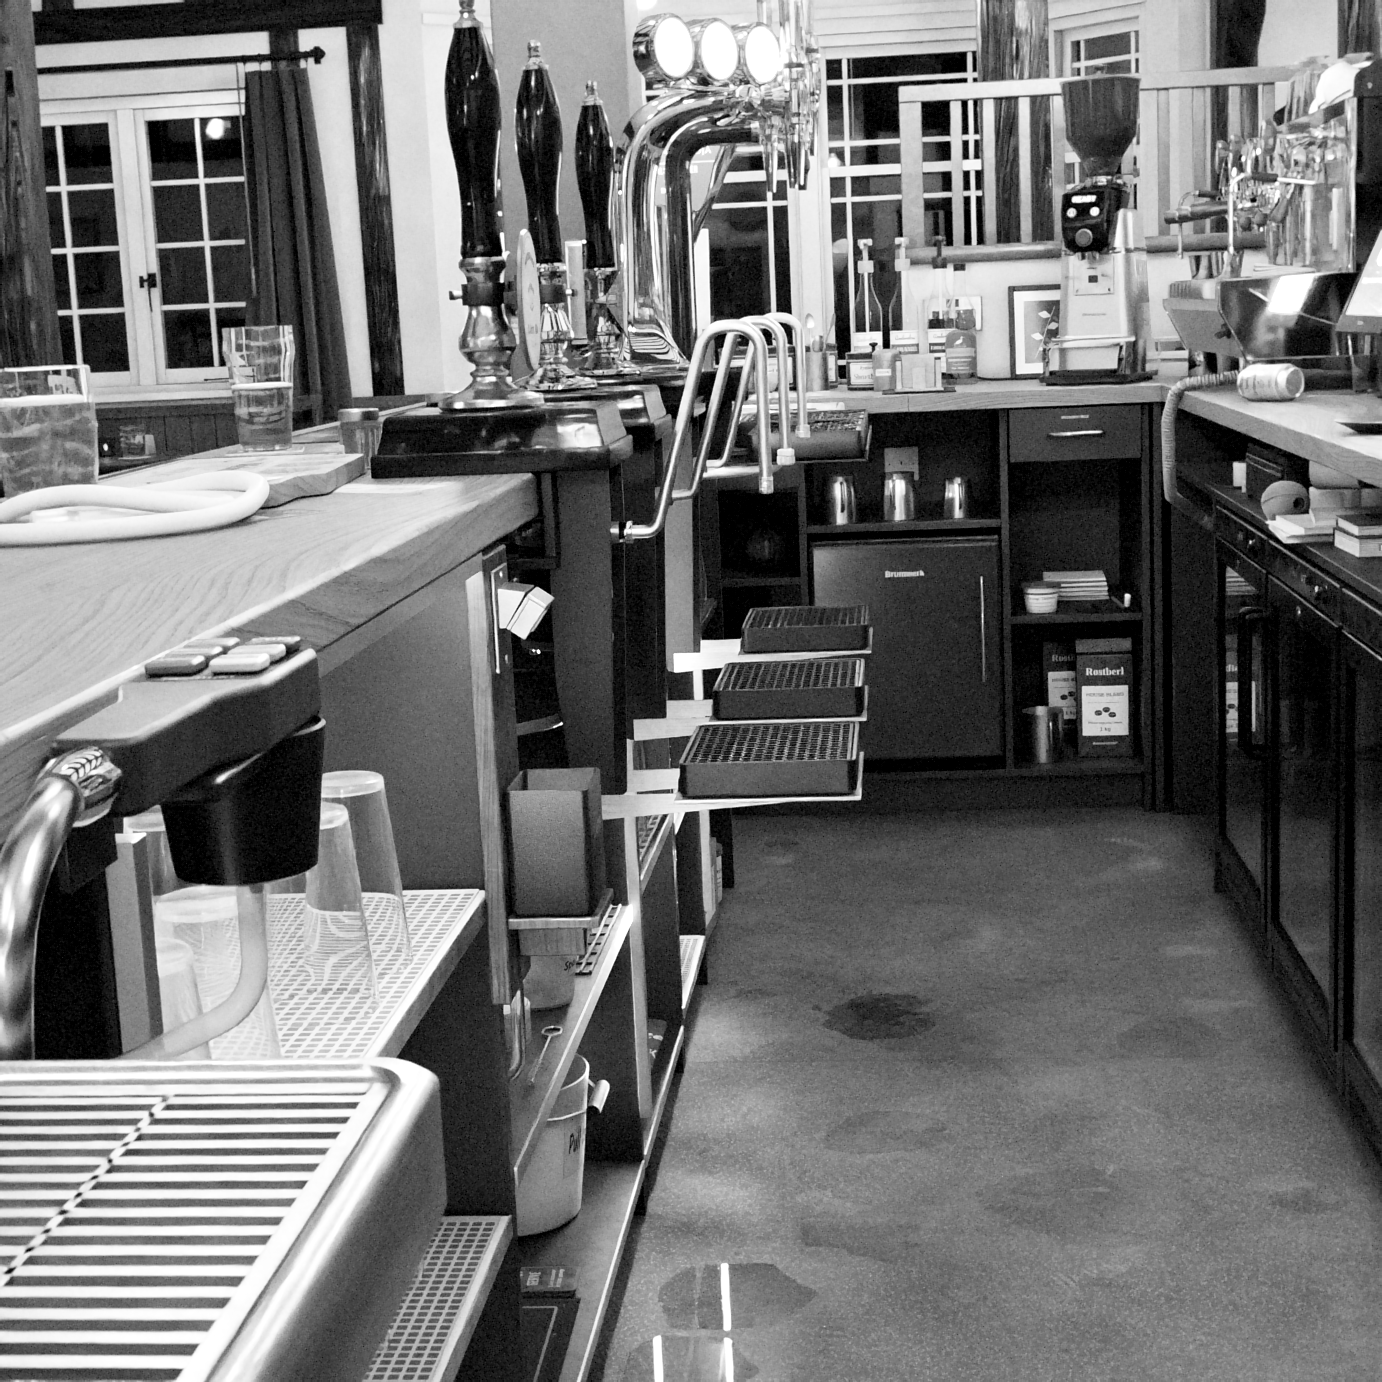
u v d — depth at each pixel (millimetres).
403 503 1856
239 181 8800
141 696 836
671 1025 3532
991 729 5105
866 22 8936
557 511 2177
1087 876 4612
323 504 1884
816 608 3234
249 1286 483
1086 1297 2692
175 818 903
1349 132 4169
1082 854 4793
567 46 4178
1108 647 5254
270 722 866
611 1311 2714
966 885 4586
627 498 2586
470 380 8845
